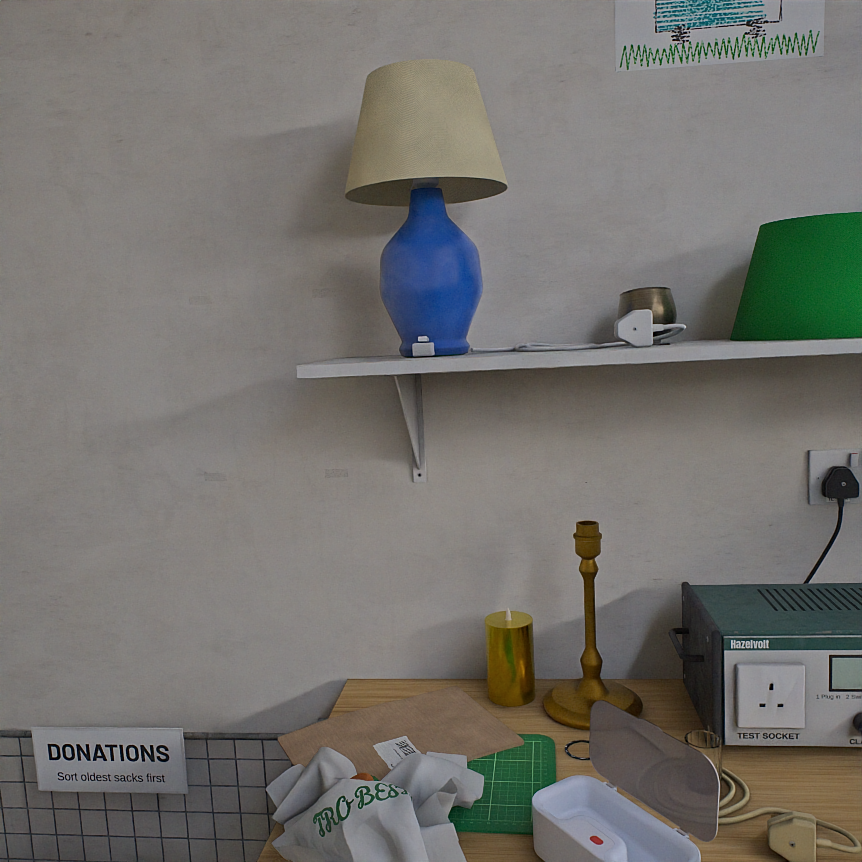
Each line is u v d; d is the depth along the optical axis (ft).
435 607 4.340
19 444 4.510
